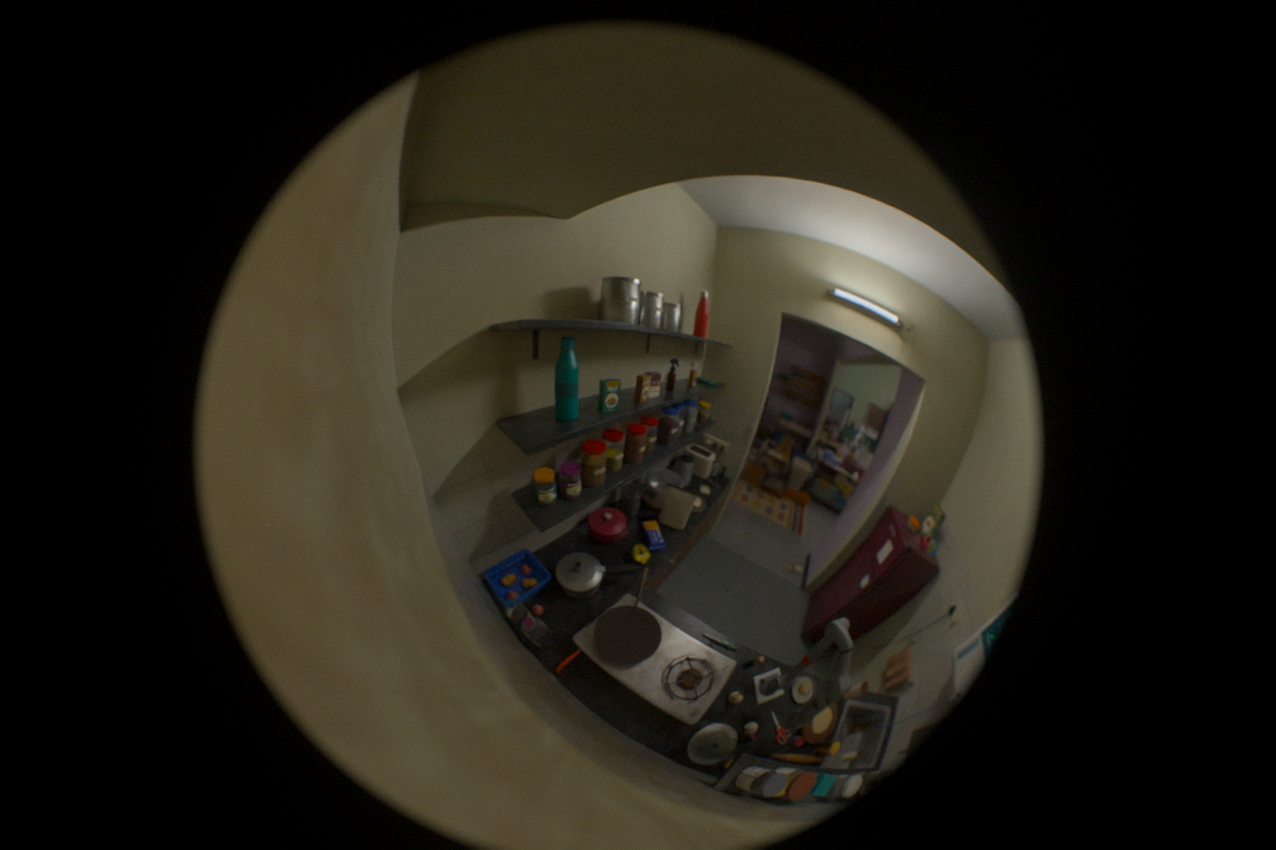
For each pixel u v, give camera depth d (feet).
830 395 10.203
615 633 2.074
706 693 1.337
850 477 6.909
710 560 6.440
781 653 3.127
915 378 1.645
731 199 2.150
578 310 2.391
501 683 0.450
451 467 1.973
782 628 3.837
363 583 0.168
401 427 1.188
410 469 1.162
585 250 2.004
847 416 10.631
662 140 0.372
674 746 0.791
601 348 2.925
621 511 4.436
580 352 2.704
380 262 0.399
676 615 2.639
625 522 3.917
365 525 0.283
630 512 4.418
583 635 2.099
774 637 3.658
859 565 2.763
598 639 1.969
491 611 1.626
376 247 0.275
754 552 6.600
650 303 2.455
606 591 2.984
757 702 1.113
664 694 1.401
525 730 0.233
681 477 5.240
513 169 0.572
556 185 0.909
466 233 1.036
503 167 0.514
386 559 0.322
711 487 5.474
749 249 3.366
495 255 1.378
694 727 1.019
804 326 11.139
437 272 1.076
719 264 4.084
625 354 3.317
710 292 4.502
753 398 4.905
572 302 2.279
